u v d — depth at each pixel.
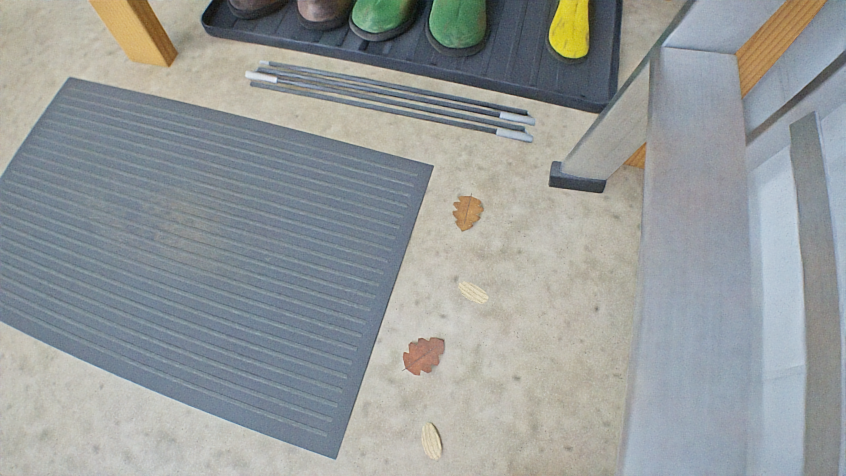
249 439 0.556
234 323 0.610
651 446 0.277
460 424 0.566
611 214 0.681
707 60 0.395
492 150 0.724
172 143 0.722
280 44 0.791
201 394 0.573
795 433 0.387
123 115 0.746
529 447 0.556
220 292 0.626
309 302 0.622
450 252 0.656
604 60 0.796
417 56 0.794
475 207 0.681
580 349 0.603
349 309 0.619
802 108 0.388
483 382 0.586
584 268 0.648
